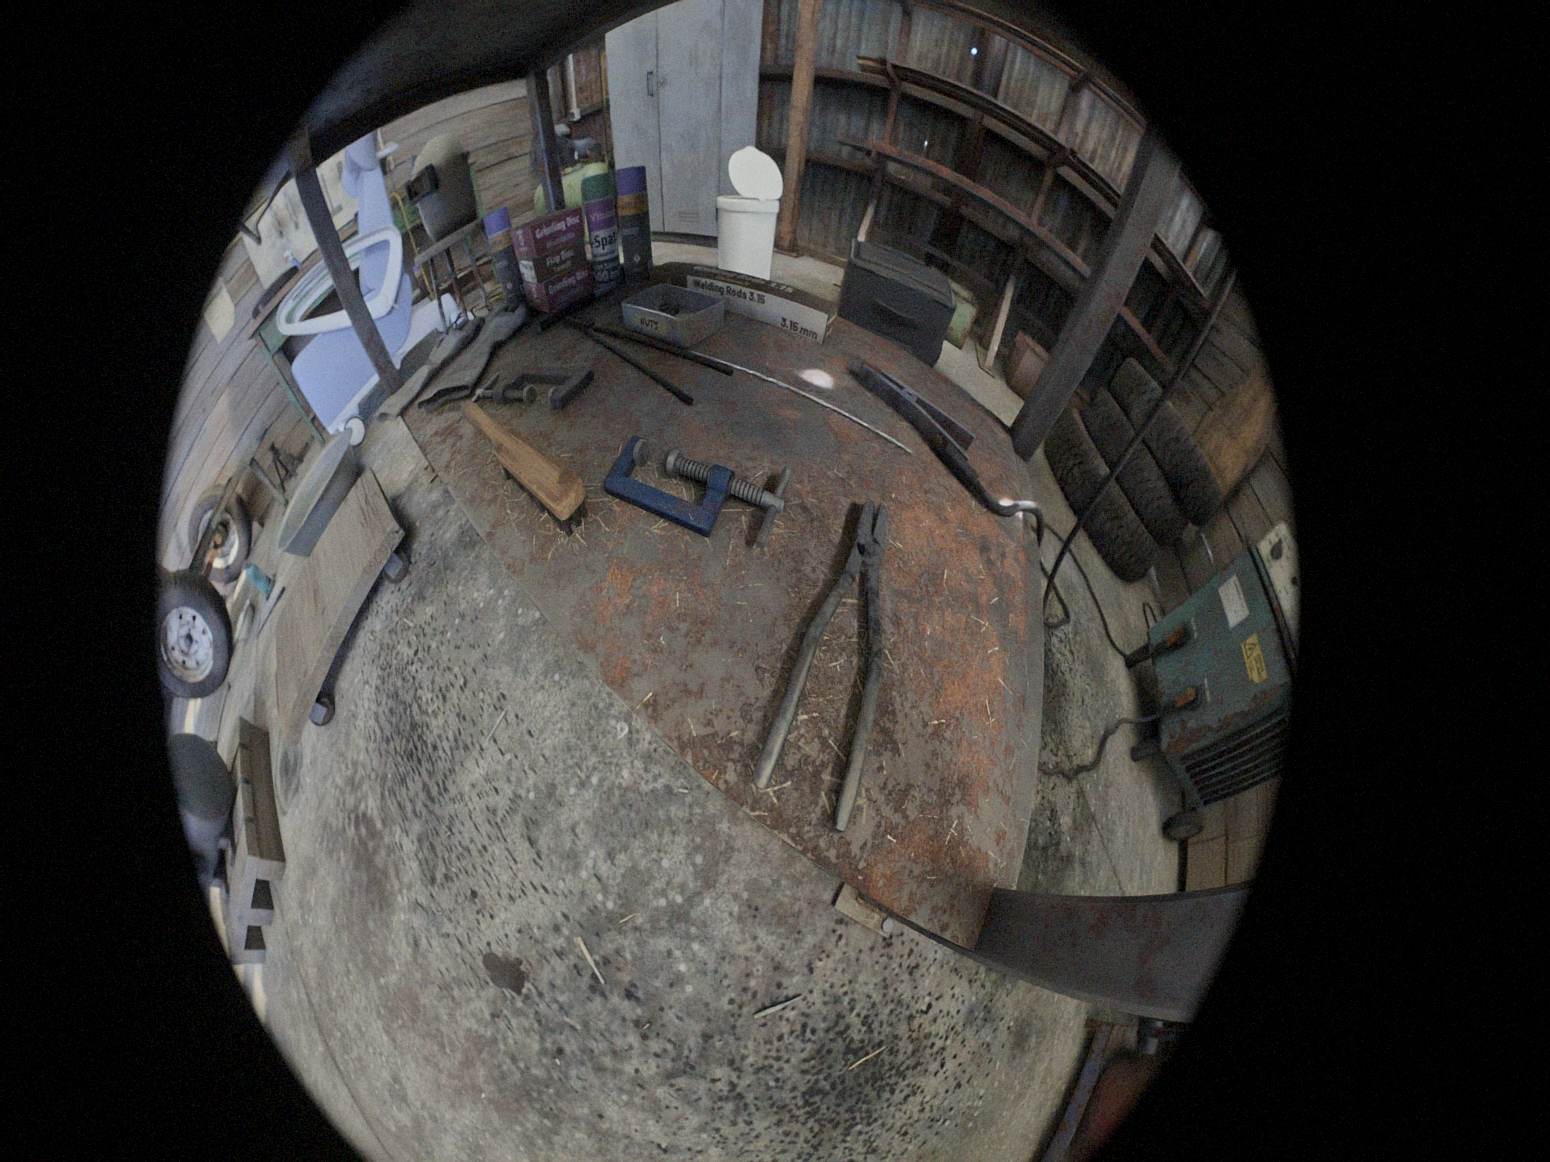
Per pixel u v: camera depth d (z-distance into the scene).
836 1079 0.211
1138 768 0.334
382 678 0.398
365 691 0.380
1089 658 0.469
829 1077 0.213
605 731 0.410
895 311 0.806
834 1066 0.221
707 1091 0.209
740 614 0.231
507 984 0.241
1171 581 0.480
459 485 0.284
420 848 0.296
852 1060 0.223
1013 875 0.155
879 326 0.892
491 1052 0.184
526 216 1.674
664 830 0.362
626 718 0.419
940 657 0.221
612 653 0.215
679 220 1.406
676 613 0.229
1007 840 0.168
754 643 0.222
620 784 0.382
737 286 0.421
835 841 0.169
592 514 0.265
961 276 1.151
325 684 0.363
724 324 0.437
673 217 1.405
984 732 0.195
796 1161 0.146
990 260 0.971
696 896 0.329
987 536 0.280
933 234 1.094
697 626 0.226
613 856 0.343
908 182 0.908
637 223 0.431
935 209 0.986
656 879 0.335
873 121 0.819
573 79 0.945
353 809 0.281
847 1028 0.246
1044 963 0.073
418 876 0.276
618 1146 0.150
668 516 0.255
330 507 0.493
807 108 0.824
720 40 0.539
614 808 0.369
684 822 0.368
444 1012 0.190
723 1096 0.206
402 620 0.452
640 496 0.258
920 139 0.762
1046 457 0.817
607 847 0.347
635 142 1.088
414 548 0.527
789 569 0.248
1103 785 0.340
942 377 0.433
